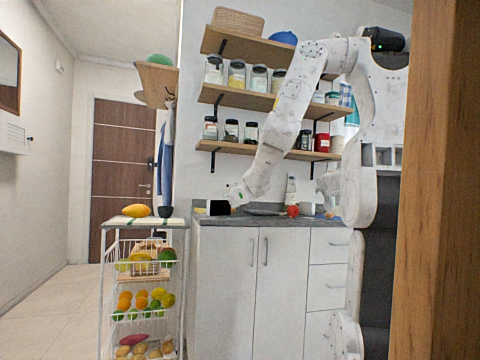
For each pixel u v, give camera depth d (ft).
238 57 4.844
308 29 5.463
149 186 10.147
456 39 0.299
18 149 5.553
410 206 0.341
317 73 2.145
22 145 5.695
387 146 2.113
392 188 2.007
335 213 10.749
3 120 5.013
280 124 1.998
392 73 2.176
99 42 8.334
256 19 4.331
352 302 2.276
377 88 2.173
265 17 5.158
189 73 4.750
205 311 3.645
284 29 5.295
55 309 6.162
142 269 3.715
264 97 4.370
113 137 9.706
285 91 2.035
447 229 0.308
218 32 4.095
